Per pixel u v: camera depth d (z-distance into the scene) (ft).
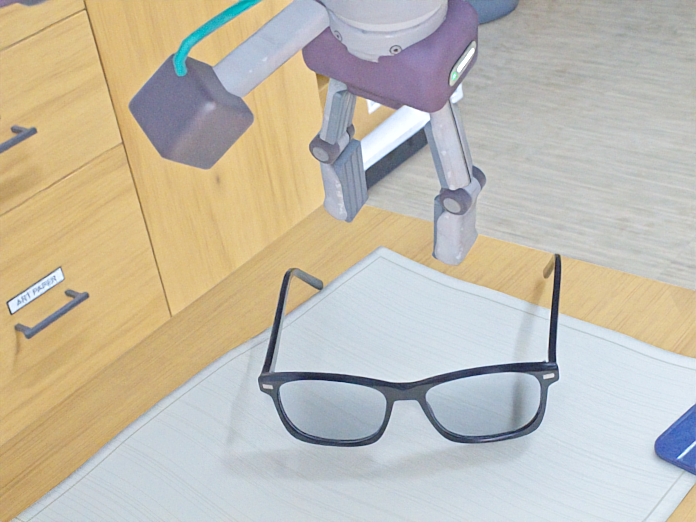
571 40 10.476
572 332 2.153
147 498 1.952
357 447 1.983
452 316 2.240
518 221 8.147
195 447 2.040
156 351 2.295
